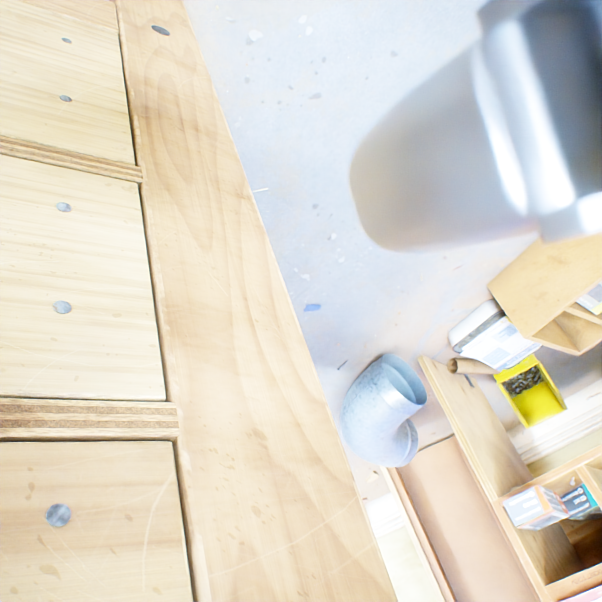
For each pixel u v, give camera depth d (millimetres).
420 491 1894
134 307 284
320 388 297
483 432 1415
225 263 340
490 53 56
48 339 248
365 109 862
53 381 234
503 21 55
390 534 2214
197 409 254
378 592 227
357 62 799
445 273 1231
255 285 337
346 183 966
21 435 213
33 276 271
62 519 196
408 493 1897
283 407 276
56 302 264
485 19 56
